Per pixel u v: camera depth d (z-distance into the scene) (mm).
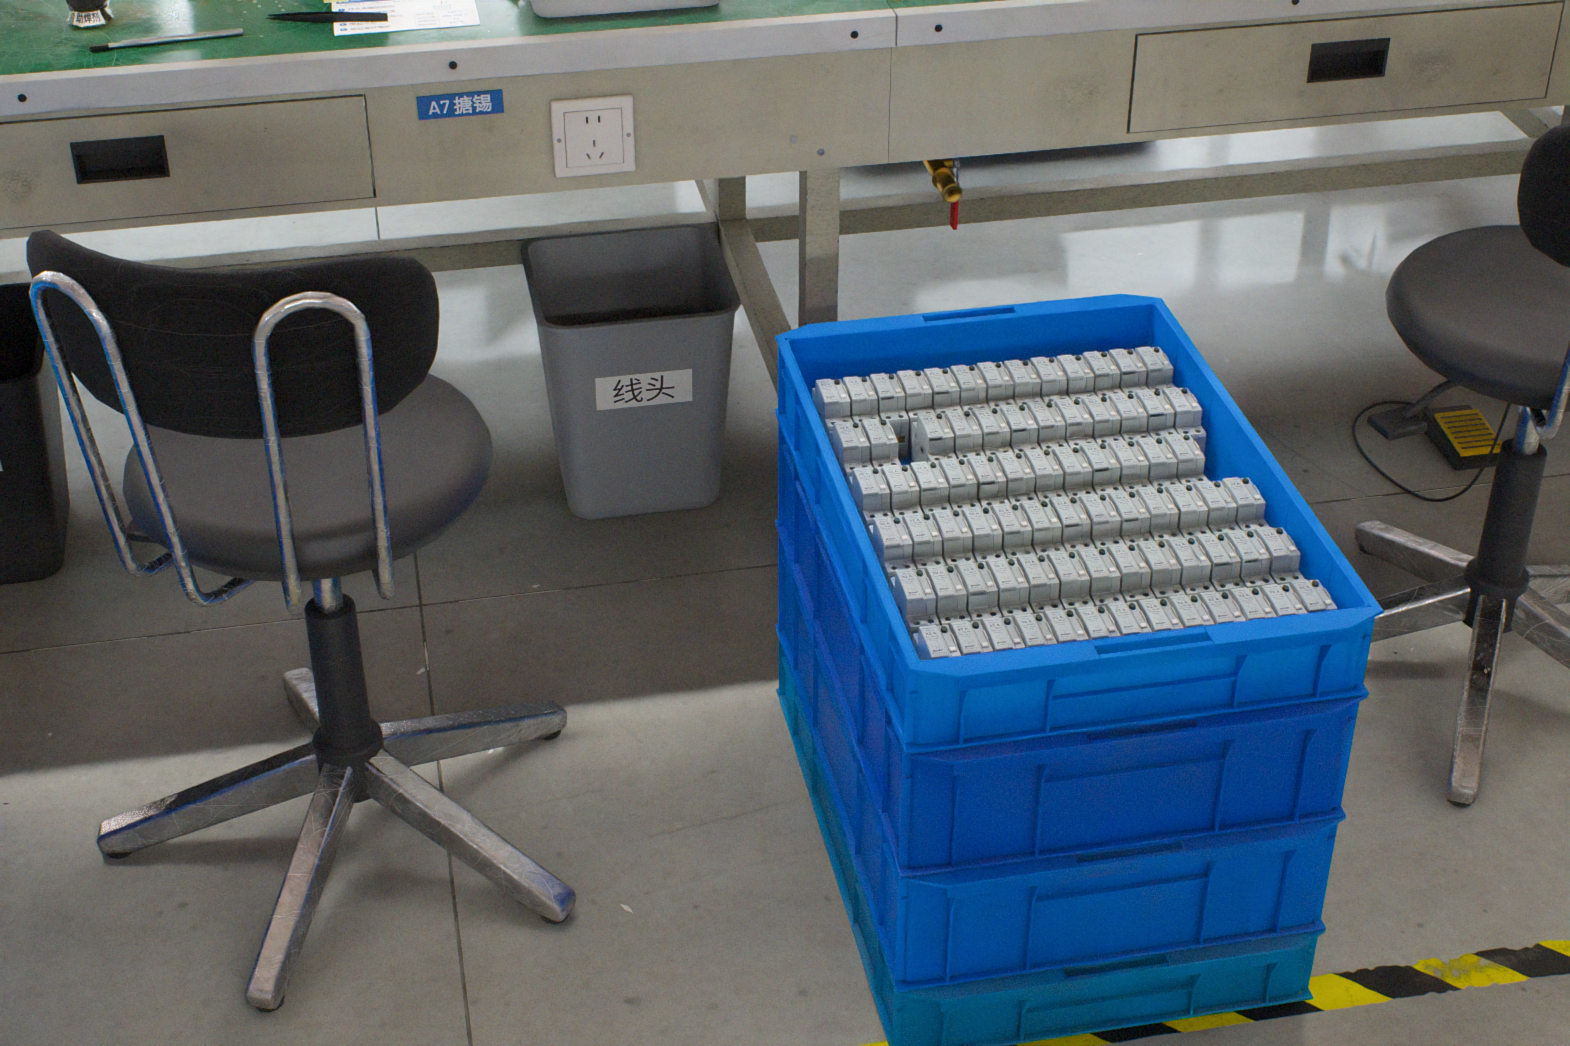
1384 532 2801
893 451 2227
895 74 2411
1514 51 2542
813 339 2352
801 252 2646
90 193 2306
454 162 2368
